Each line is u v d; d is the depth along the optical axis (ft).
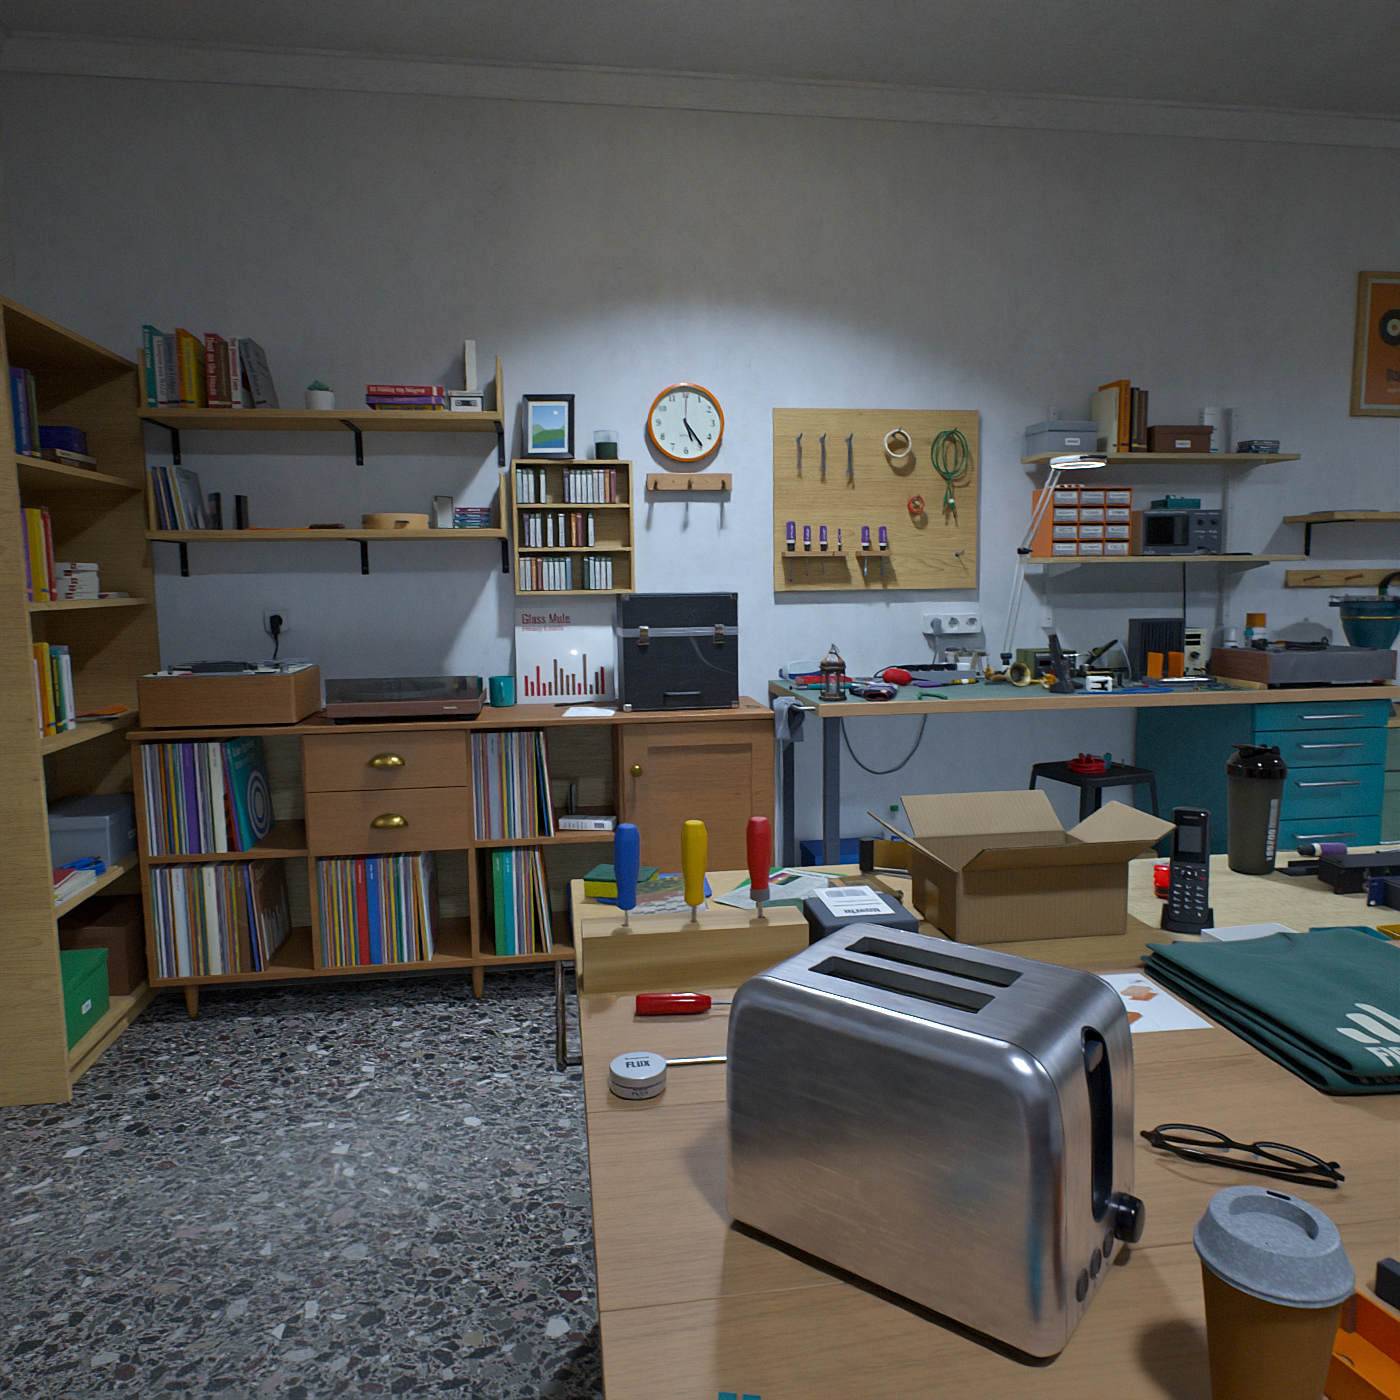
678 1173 2.708
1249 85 10.894
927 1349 2.084
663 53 10.082
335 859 9.771
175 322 10.223
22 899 8.020
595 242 10.736
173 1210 6.805
